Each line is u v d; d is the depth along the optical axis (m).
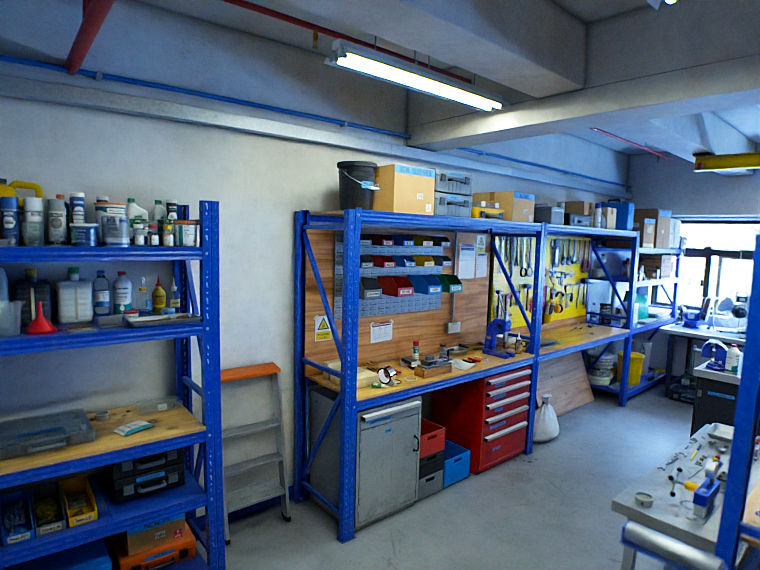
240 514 3.049
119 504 2.204
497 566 2.641
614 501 1.757
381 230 3.481
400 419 3.060
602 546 2.823
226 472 2.771
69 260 1.868
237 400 2.967
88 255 1.911
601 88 2.474
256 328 3.005
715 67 2.060
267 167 2.947
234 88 2.760
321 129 3.168
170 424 2.308
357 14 1.779
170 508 2.227
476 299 4.267
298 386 3.166
